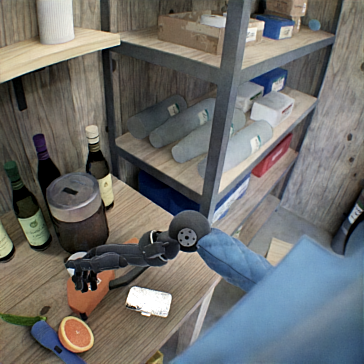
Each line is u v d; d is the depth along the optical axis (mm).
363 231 173
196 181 894
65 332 501
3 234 627
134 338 563
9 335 525
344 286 141
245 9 498
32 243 679
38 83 714
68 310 595
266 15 920
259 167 1482
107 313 601
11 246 666
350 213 1628
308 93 1567
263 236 1895
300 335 89
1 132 690
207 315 1463
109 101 913
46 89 744
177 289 660
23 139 759
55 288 633
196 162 967
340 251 1752
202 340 129
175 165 948
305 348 67
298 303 142
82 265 486
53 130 832
